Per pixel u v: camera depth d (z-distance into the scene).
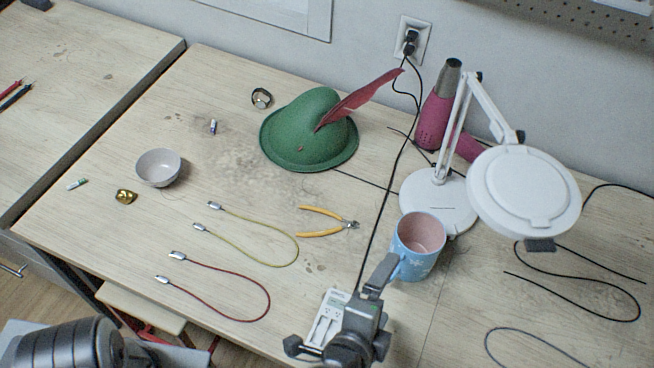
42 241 0.941
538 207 0.594
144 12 1.344
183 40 1.346
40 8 1.380
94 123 1.135
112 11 1.400
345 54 1.157
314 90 1.053
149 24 1.375
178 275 0.913
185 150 1.099
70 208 0.990
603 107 0.977
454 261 0.961
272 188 1.047
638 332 0.890
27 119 1.132
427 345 0.857
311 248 0.963
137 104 1.179
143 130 1.129
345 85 1.237
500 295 0.922
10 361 0.819
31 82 1.208
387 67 1.134
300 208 1.012
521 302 0.915
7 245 1.287
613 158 1.062
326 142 1.064
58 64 1.253
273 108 1.194
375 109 1.210
